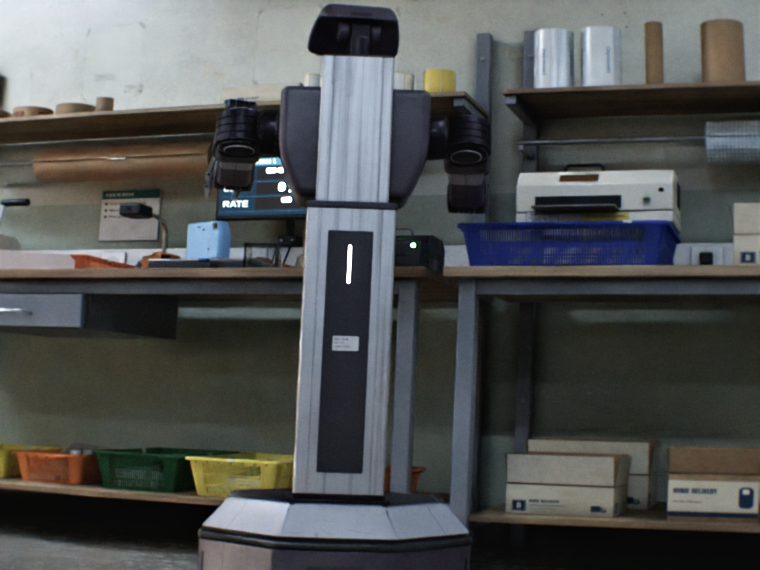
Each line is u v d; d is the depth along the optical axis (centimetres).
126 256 394.9
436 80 346.7
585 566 304.2
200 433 382.5
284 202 362.9
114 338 374.0
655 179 316.3
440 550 221.5
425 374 362.5
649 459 323.5
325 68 235.1
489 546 346.2
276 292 303.5
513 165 363.6
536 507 286.3
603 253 280.0
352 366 225.3
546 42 342.2
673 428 337.2
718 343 336.8
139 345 393.9
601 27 337.8
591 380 346.7
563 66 340.8
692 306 340.7
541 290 282.6
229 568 220.4
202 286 310.2
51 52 422.8
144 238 398.3
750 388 332.1
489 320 358.8
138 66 410.3
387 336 226.4
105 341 398.1
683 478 273.7
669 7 355.3
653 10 356.8
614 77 336.3
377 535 214.6
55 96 419.2
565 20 365.1
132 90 409.5
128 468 321.6
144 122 382.5
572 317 351.2
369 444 223.5
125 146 384.6
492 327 358.2
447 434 357.6
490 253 288.5
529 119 351.4
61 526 357.9
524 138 358.2
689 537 330.6
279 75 392.7
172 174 378.8
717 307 338.4
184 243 394.3
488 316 359.1
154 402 389.2
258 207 365.3
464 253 359.3
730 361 335.0
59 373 401.9
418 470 322.7
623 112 348.7
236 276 303.8
